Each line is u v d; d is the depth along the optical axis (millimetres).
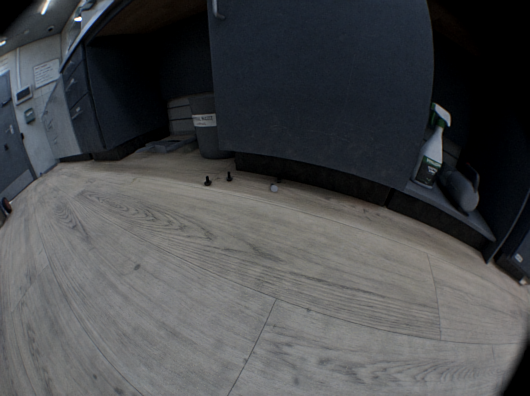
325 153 374
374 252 325
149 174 674
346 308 248
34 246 392
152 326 244
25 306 218
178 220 435
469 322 128
